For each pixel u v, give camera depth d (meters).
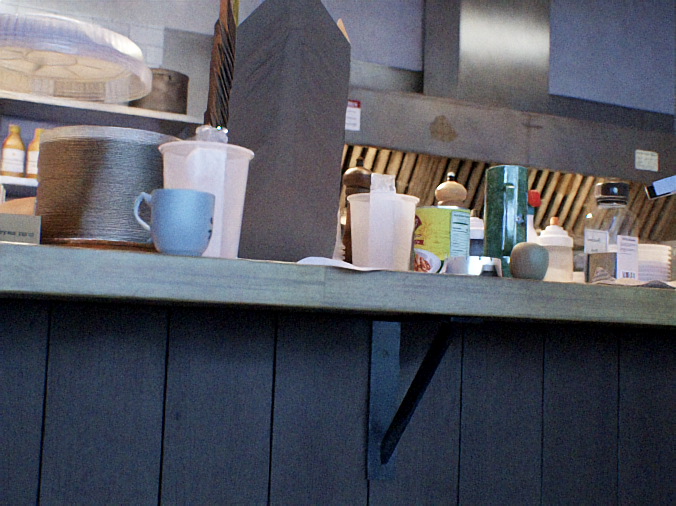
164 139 1.295
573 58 4.779
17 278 0.795
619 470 1.367
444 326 1.065
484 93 4.062
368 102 3.575
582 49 4.807
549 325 1.331
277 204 1.238
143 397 1.085
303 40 1.253
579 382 1.347
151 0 3.875
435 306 0.964
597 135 4.030
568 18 4.782
